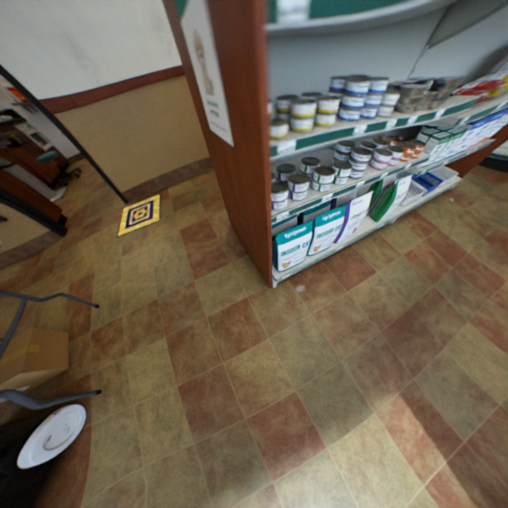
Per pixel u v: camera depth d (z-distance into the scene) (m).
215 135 0.585
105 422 0.733
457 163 1.303
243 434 0.689
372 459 0.581
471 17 0.537
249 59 0.208
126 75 1.004
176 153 1.665
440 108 0.522
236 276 1.143
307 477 0.578
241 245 1.281
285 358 0.854
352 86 0.368
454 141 0.815
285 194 0.569
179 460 0.642
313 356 0.844
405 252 1.109
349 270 1.083
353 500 0.527
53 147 2.796
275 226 0.797
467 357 0.723
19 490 0.566
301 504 0.535
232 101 0.330
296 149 0.420
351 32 0.475
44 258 1.502
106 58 0.911
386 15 0.326
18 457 0.566
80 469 0.641
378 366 0.777
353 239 1.031
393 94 0.411
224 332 0.956
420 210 1.315
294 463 0.610
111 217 1.700
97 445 0.681
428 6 0.402
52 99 0.929
